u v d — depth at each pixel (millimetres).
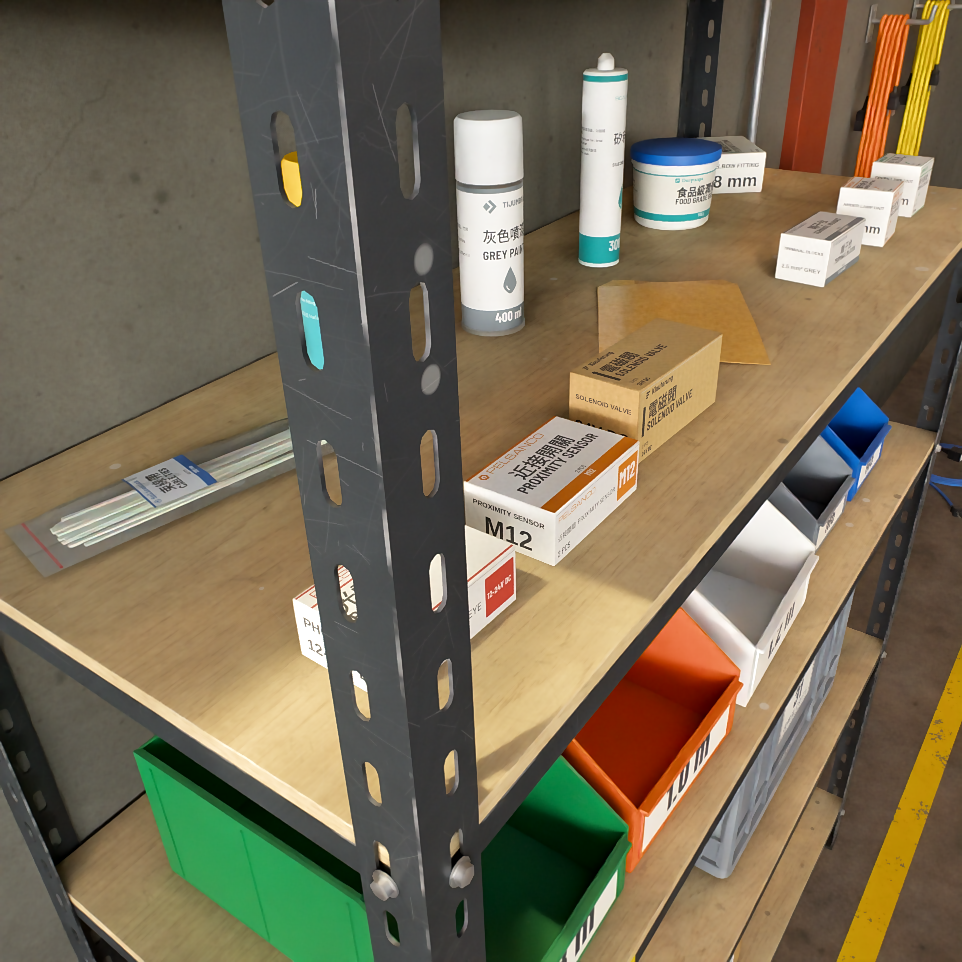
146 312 759
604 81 961
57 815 828
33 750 786
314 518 316
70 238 687
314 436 295
